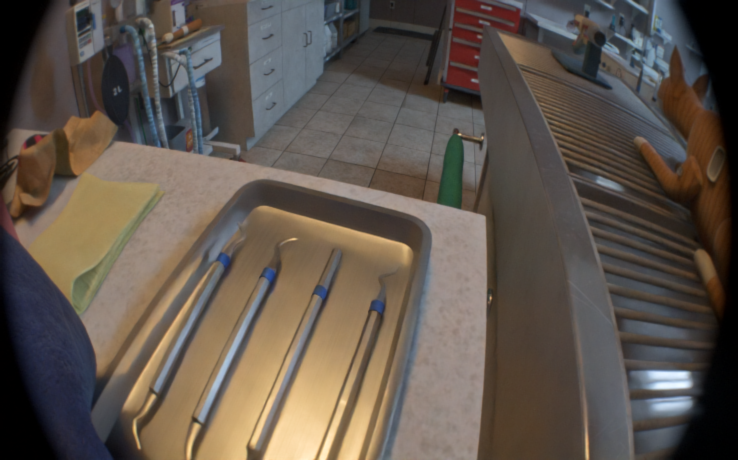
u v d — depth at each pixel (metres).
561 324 0.207
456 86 2.796
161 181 0.308
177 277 0.199
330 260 0.232
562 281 0.221
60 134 0.279
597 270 0.221
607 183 0.623
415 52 4.201
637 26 2.204
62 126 1.037
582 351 0.171
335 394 0.174
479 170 2.154
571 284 0.211
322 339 0.198
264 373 0.179
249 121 2.037
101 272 0.207
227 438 0.148
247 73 1.858
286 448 0.149
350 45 4.259
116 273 0.218
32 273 0.093
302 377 0.180
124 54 1.051
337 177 1.994
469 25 2.474
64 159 0.299
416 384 0.182
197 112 1.252
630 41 2.119
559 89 0.584
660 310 0.365
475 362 0.192
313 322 0.200
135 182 0.292
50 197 0.282
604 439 0.127
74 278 0.177
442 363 0.192
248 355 0.186
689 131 0.286
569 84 0.636
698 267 0.216
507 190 0.464
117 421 0.136
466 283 0.238
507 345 0.328
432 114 2.731
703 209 0.239
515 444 0.226
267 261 0.240
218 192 0.298
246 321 0.192
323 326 0.205
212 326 0.197
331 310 0.214
